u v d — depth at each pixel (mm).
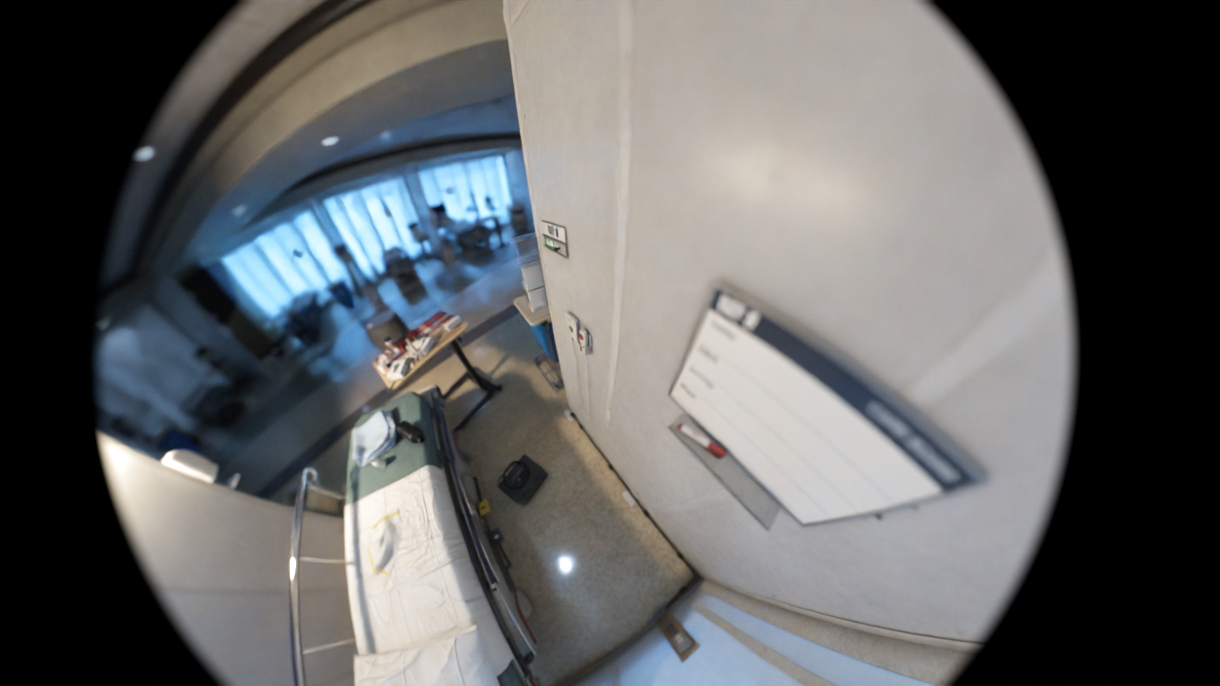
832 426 220
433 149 4063
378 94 820
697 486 648
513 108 3129
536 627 841
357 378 2362
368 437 1020
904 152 65
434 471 958
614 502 1416
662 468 840
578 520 1337
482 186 6272
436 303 3631
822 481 248
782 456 315
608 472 1580
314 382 2320
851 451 198
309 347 3035
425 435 1093
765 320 271
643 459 985
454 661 334
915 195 74
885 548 149
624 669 564
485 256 5224
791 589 361
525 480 1297
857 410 183
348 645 483
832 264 171
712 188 255
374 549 620
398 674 256
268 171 871
